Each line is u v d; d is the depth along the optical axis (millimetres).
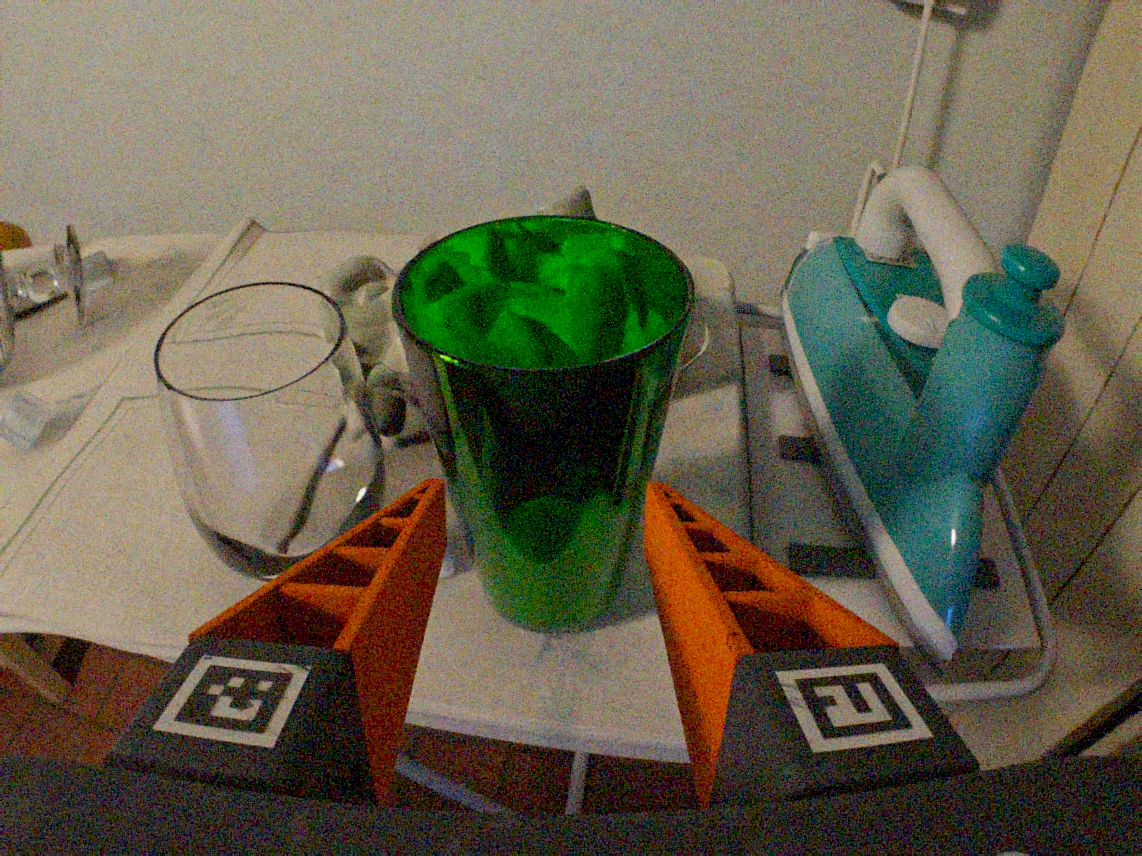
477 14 587
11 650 927
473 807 830
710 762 85
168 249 534
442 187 721
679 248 736
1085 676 457
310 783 57
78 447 348
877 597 315
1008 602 309
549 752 1077
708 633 90
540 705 254
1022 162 596
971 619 303
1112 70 456
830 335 383
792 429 403
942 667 273
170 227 790
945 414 268
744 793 69
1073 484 523
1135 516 427
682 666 106
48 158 726
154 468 338
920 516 289
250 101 666
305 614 89
